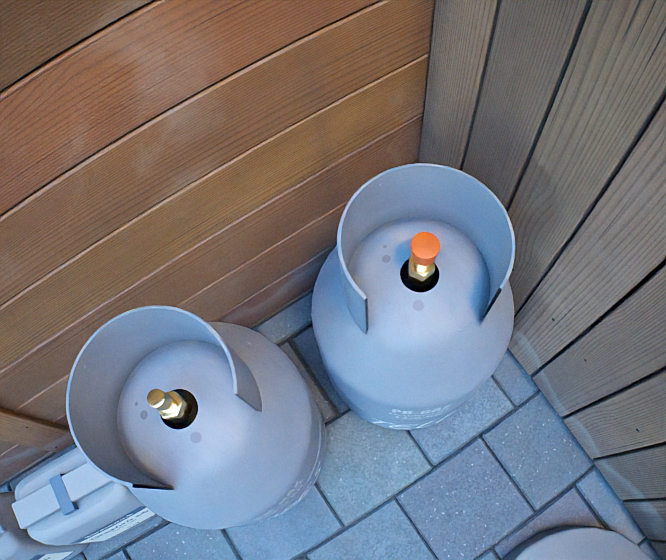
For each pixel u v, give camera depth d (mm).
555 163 628
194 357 668
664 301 569
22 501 779
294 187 837
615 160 528
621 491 929
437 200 685
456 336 662
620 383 752
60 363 840
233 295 1013
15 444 971
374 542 998
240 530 1023
